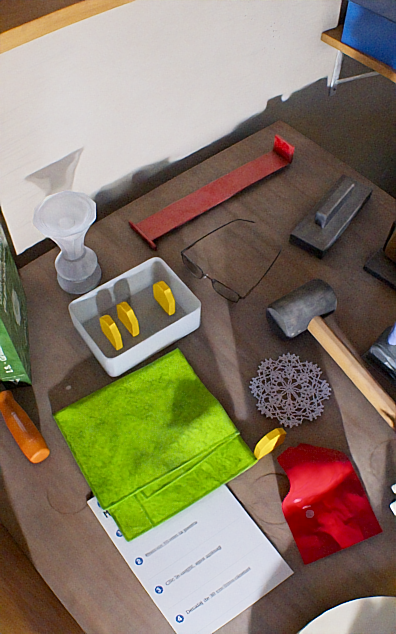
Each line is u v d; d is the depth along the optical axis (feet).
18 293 2.501
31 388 2.464
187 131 3.185
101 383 2.493
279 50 3.235
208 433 2.331
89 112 2.594
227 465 2.294
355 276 2.876
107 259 2.875
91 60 2.389
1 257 2.218
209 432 2.334
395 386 2.533
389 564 2.096
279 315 2.528
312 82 3.706
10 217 2.688
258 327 2.685
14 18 1.388
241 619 1.974
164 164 3.245
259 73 3.262
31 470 2.259
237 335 2.656
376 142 5.078
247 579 2.054
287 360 2.586
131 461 2.270
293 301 2.550
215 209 3.092
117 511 2.173
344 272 2.888
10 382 2.409
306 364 2.577
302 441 2.379
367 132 4.807
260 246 2.959
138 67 2.607
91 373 2.518
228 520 2.180
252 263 2.894
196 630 1.941
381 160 5.441
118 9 2.288
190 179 3.216
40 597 2.767
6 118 2.289
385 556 2.114
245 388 2.508
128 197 3.220
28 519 2.146
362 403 2.486
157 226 2.965
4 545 2.994
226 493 2.240
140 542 2.118
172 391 2.453
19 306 2.476
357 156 4.991
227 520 2.179
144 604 1.992
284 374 2.553
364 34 3.172
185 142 3.240
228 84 3.143
